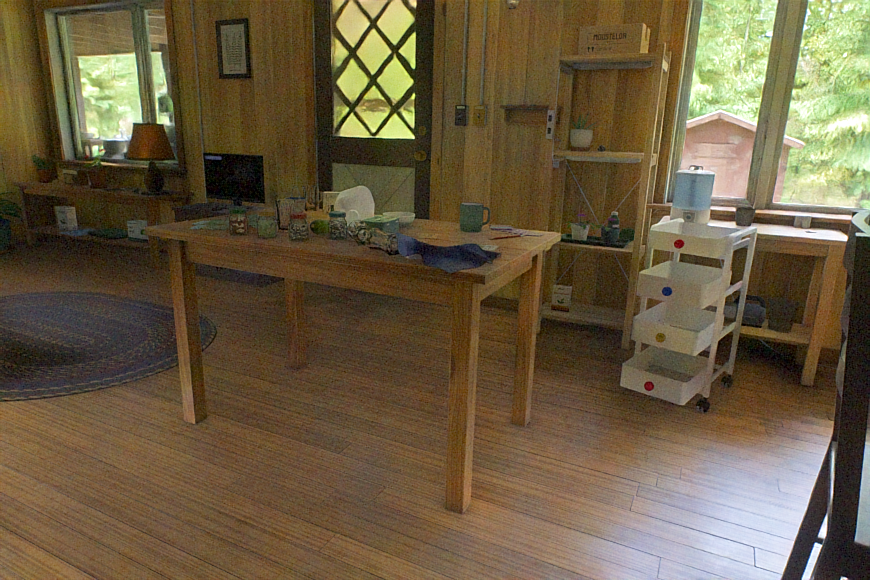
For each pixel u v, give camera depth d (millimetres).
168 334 3036
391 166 3804
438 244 1789
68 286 3901
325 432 2111
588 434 2146
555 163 3281
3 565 1439
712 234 2446
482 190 3551
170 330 3095
